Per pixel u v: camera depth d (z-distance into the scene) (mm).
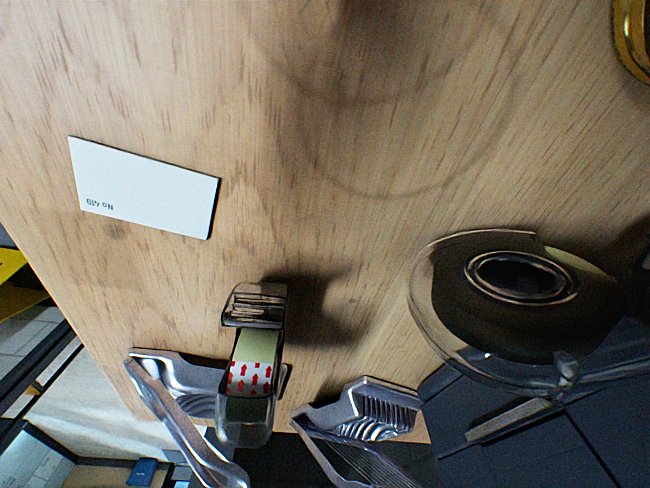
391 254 142
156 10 82
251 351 129
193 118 101
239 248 142
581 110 96
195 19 83
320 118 100
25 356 1224
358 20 82
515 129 101
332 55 88
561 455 118
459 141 104
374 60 88
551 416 130
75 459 3900
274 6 80
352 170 113
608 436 105
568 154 106
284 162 111
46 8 82
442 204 122
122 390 265
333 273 153
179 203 123
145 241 141
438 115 98
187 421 172
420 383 239
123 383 254
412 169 112
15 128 105
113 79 94
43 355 1279
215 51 88
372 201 122
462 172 112
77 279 161
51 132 106
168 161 112
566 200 119
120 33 86
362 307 172
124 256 148
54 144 109
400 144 106
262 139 106
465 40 84
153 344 207
